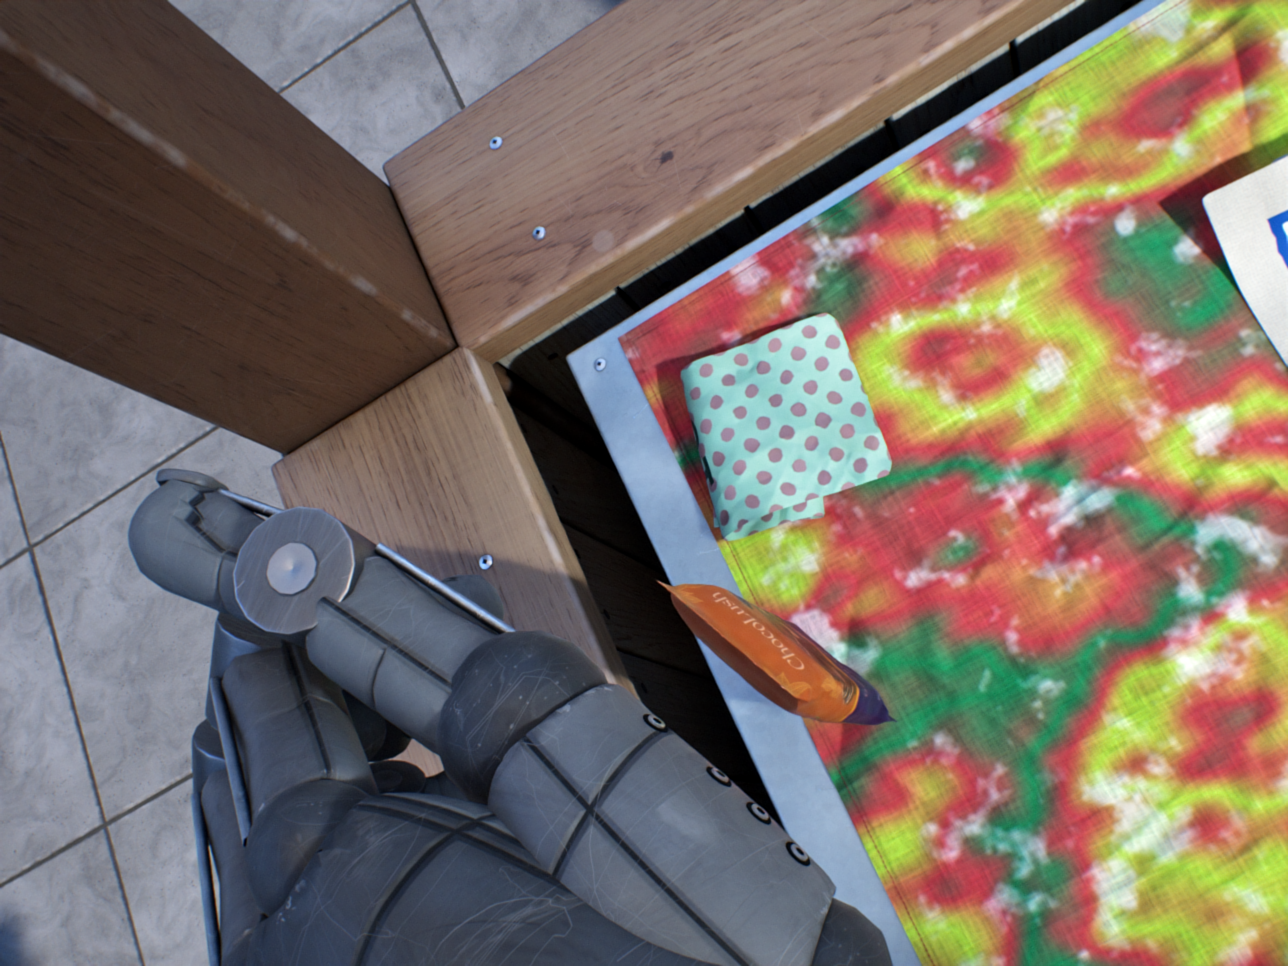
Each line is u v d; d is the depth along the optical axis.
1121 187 0.714
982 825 0.667
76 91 0.535
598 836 0.166
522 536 0.773
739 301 0.778
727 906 0.161
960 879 0.665
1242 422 0.666
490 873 0.165
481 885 0.164
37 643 2.181
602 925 0.161
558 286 0.802
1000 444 0.706
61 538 2.213
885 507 0.720
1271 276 0.673
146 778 2.045
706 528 0.755
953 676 0.688
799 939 0.161
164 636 2.092
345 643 0.192
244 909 0.197
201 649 2.062
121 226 0.611
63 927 2.040
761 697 0.722
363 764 0.194
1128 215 0.709
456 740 0.182
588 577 0.866
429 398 0.817
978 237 0.736
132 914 2.000
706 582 0.748
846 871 0.686
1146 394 0.685
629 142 0.807
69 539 2.206
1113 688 0.659
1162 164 0.709
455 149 0.852
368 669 0.190
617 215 0.798
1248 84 0.702
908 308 0.741
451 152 0.852
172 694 2.063
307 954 0.167
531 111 0.837
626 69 0.819
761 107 0.780
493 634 0.195
